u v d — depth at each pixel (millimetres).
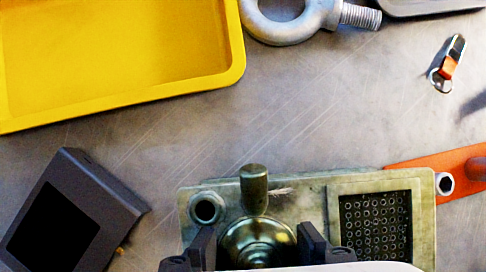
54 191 220
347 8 238
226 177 263
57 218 222
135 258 258
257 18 237
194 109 257
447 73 271
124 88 245
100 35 239
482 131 287
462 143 285
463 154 279
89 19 237
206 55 251
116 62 243
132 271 258
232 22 222
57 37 235
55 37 235
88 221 225
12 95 233
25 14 230
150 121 253
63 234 223
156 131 254
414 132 279
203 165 260
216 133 260
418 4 250
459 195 281
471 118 285
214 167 261
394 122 276
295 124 266
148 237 258
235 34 223
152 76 247
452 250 290
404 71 275
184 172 259
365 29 268
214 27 250
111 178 245
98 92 243
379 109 274
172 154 257
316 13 237
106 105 215
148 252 259
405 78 275
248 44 258
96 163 250
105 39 240
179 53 248
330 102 269
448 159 278
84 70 240
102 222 224
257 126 263
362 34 268
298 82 265
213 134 259
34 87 235
